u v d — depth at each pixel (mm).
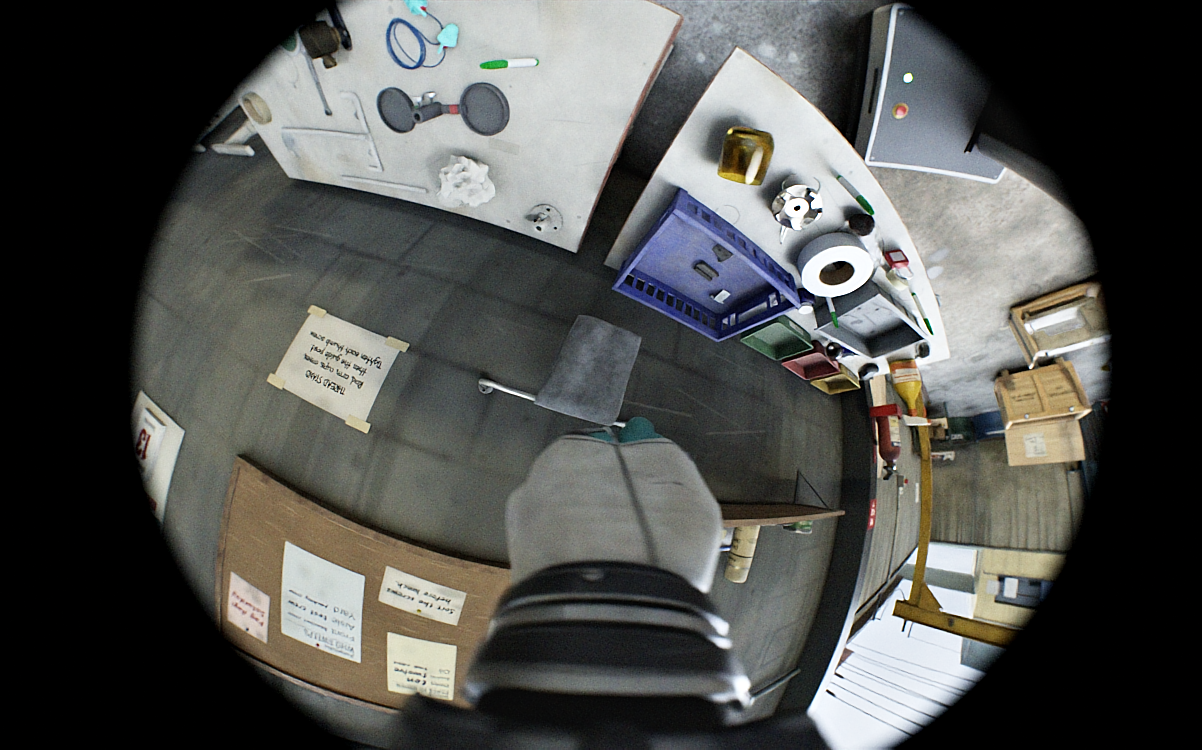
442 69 153
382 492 304
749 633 467
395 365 379
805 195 260
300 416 262
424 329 420
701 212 388
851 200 253
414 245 448
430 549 297
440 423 390
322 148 225
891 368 590
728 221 394
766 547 586
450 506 351
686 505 64
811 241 361
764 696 376
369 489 295
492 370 458
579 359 448
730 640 439
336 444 287
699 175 320
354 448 303
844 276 374
